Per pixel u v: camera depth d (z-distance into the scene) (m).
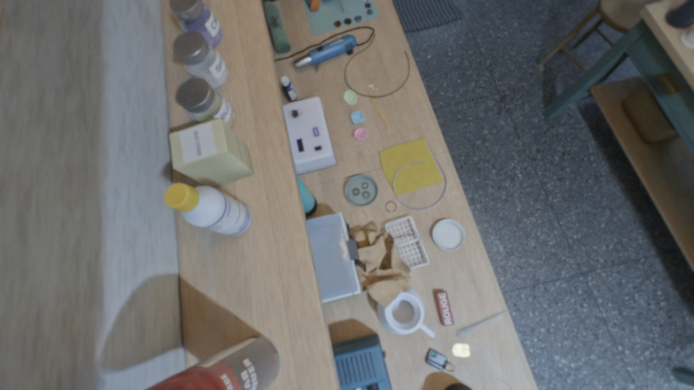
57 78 0.298
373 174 0.909
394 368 0.758
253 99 0.470
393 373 0.755
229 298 0.387
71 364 0.244
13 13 0.270
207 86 0.393
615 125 1.570
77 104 0.313
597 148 1.766
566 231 1.650
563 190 1.714
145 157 0.400
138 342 0.314
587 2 2.058
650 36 1.165
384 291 0.719
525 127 1.841
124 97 0.389
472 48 2.032
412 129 0.940
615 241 1.614
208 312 0.384
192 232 0.417
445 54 2.037
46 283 0.240
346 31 1.064
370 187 0.894
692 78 1.048
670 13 1.101
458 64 2.006
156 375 0.326
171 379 0.214
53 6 0.315
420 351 0.764
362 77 1.010
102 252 0.298
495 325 0.766
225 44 0.506
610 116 1.586
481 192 1.750
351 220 0.875
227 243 0.408
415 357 0.761
